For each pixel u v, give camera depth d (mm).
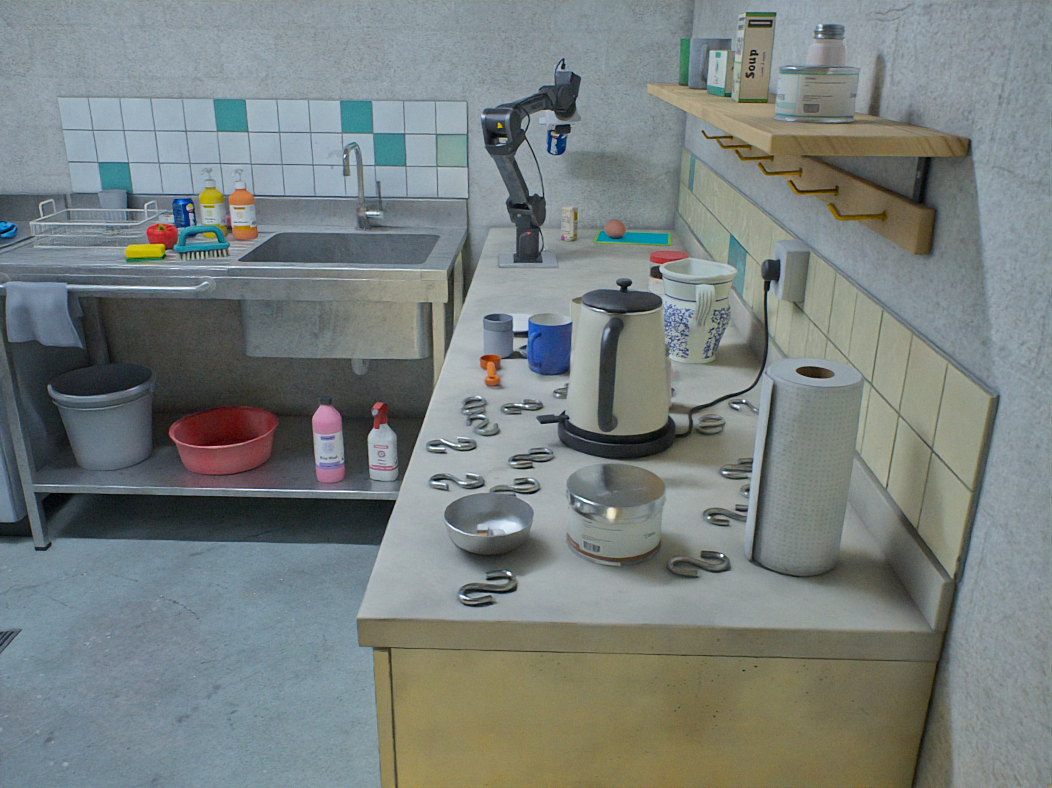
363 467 2858
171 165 2961
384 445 2722
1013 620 815
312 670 2284
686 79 1974
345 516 3027
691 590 1013
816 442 979
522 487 1227
